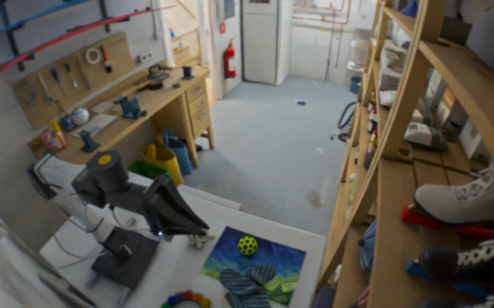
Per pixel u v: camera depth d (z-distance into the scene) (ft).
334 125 9.717
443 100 2.610
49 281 2.860
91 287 2.219
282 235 2.832
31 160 4.010
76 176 1.461
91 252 2.570
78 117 4.496
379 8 5.459
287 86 12.597
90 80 4.929
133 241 2.601
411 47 1.576
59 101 4.317
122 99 4.558
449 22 1.490
